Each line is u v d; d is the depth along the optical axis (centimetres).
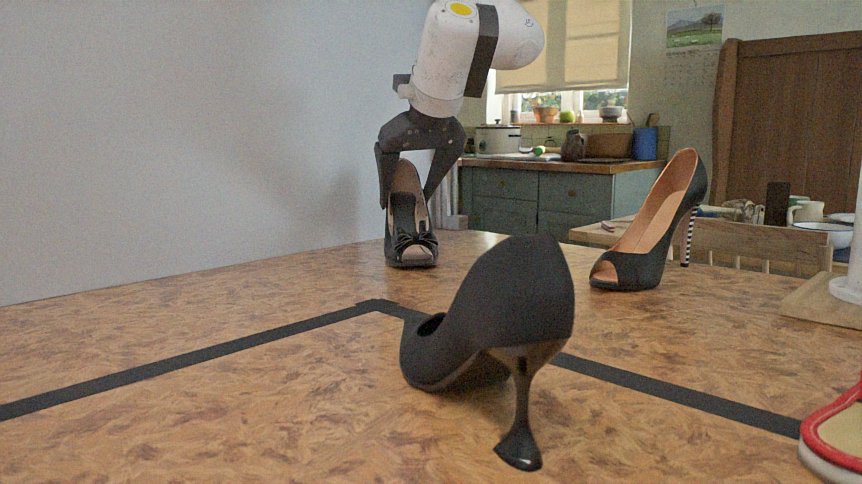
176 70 79.5
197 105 82.1
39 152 69.5
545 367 50.7
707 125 308.2
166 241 81.3
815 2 269.0
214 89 83.5
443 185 116.3
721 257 172.0
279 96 90.9
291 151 93.6
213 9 82.0
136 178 77.6
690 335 58.1
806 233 133.6
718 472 35.3
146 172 78.4
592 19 350.0
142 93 76.8
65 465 36.5
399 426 40.9
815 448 34.7
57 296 72.7
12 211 68.3
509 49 74.1
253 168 89.3
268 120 90.1
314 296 72.2
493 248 34.2
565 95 383.5
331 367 51.0
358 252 96.9
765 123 283.8
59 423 41.7
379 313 65.5
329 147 98.6
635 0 325.6
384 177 88.3
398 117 83.0
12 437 39.8
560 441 38.9
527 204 321.6
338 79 98.3
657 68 322.2
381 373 49.7
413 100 78.8
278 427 40.9
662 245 76.6
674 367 50.5
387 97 106.3
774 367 50.4
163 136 79.3
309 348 55.4
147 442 39.1
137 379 48.7
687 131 315.7
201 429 40.7
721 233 146.9
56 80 69.9
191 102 81.5
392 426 40.9
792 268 159.7
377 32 102.9
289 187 94.1
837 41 258.6
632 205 302.1
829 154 267.6
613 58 344.0
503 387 46.9
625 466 36.0
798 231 134.6
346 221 103.1
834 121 264.6
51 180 70.7
